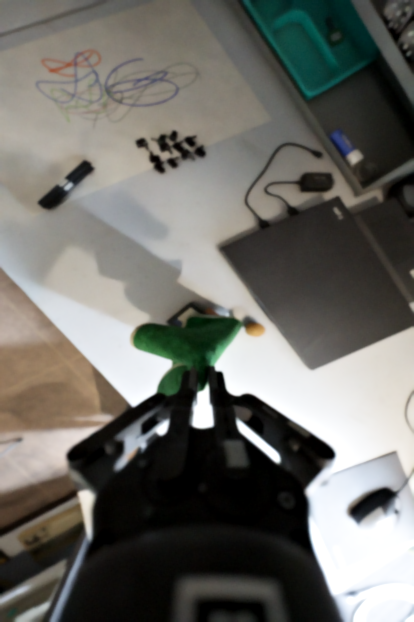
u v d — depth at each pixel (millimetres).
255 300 384
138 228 354
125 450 100
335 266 360
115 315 357
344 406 416
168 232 360
